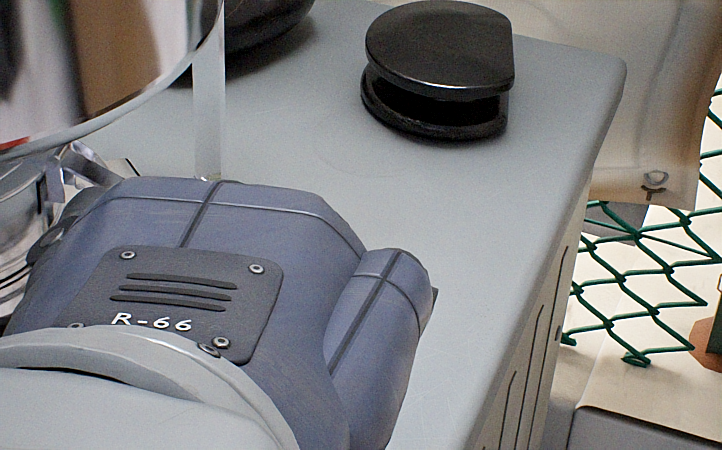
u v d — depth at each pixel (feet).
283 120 2.081
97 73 1.258
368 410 0.745
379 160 2.005
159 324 0.700
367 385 0.755
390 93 2.103
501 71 2.026
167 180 0.911
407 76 2.005
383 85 2.122
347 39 2.304
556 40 2.661
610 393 2.923
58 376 0.522
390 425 0.769
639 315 2.960
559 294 2.399
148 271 0.770
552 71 2.253
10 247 1.579
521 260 1.826
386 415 0.762
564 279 2.457
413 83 1.998
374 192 1.937
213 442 0.486
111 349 0.533
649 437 2.875
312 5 2.267
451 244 1.846
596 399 2.905
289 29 2.234
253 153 2.002
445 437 1.546
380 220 1.882
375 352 0.779
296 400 0.692
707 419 2.869
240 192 0.894
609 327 2.992
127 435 0.483
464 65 2.020
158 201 0.870
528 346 2.167
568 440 2.978
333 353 0.762
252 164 1.978
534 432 2.676
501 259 1.825
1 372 0.522
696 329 3.105
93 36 1.232
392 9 2.176
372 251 0.879
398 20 2.120
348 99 2.143
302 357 0.729
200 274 0.769
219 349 0.683
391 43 2.064
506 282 1.785
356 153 2.017
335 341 0.773
